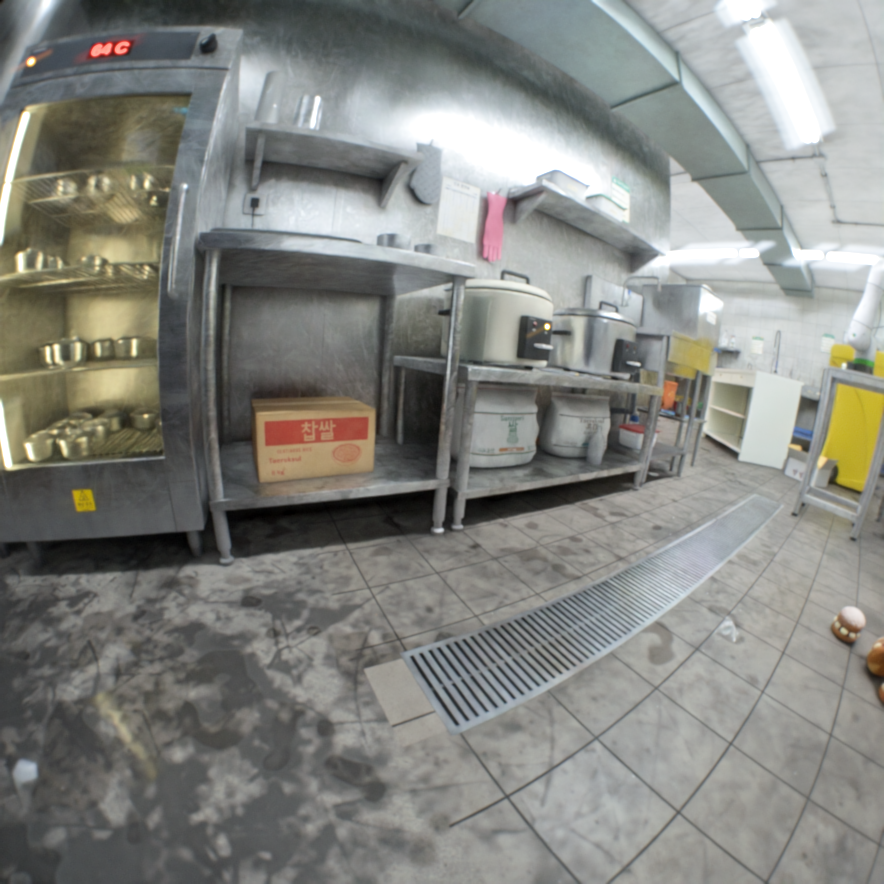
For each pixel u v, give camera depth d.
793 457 2.383
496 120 1.444
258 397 1.354
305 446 1.018
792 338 4.164
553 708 0.572
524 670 0.674
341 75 1.055
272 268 0.924
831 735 0.362
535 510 1.474
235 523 1.118
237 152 1.005
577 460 1.704
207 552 0.929
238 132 0.973
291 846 0.291
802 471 2.281
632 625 0.803
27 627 0.450
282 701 0.531
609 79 1.329
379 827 0.344
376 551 1.078
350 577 0.935
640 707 0.556
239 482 0.960
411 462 1.291
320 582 0.895
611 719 0.537
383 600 0.859
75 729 0.320
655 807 0.353
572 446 1.701
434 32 1.125
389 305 1.463
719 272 4.754
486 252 1.618
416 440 1.764
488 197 1.534
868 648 0.543
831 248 2.449
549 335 1.245
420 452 1.604
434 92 1.259
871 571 0.913
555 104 1.556
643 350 1.809
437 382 1.732
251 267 0.892
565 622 0.822
